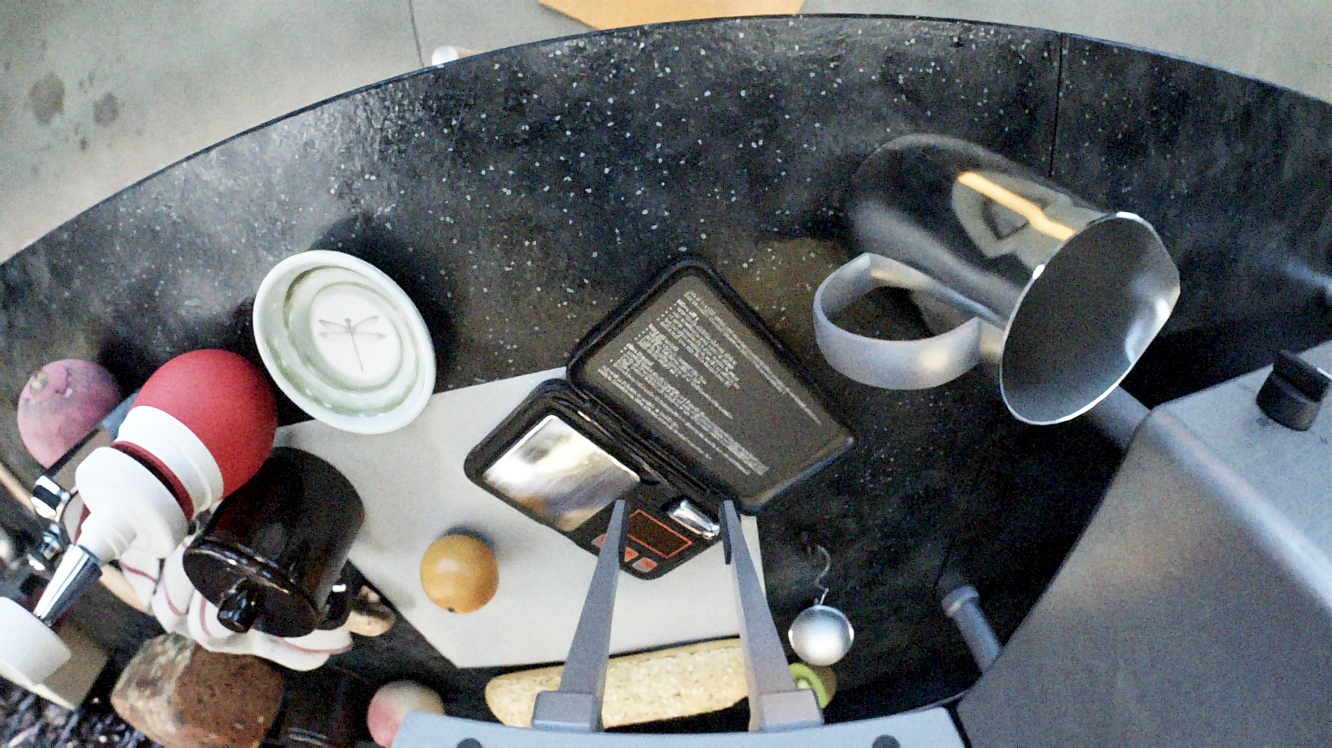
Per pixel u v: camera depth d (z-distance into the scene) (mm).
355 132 168
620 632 364
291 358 200
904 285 163
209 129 824
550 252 205
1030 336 173
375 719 343
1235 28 857
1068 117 190
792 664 418
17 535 273
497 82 168
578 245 205
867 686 492
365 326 203
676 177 195
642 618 355
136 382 208
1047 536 377
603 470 253
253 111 830
